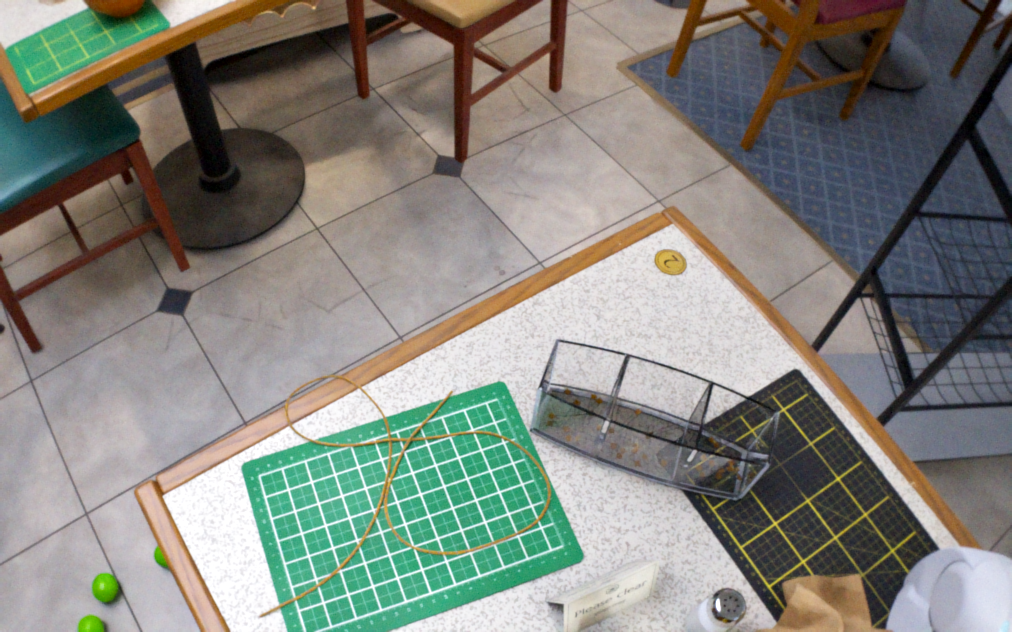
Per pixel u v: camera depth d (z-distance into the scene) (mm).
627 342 882
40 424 1677
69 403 1702
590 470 809
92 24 1193
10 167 1403
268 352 1760
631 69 2232
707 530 777
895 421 1530
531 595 748
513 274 1858
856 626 668
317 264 1875
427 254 1887
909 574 727
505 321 895
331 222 1938
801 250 1903
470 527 778
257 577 757
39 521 1569
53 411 1693
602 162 2037
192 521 784
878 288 1295
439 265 1871
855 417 837
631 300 909
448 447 819
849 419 835
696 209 1962
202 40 2046
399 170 2021
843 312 1433
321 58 2255
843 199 1994
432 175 2012
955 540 764
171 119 2139
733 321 896
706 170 2030
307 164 2036
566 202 1967
